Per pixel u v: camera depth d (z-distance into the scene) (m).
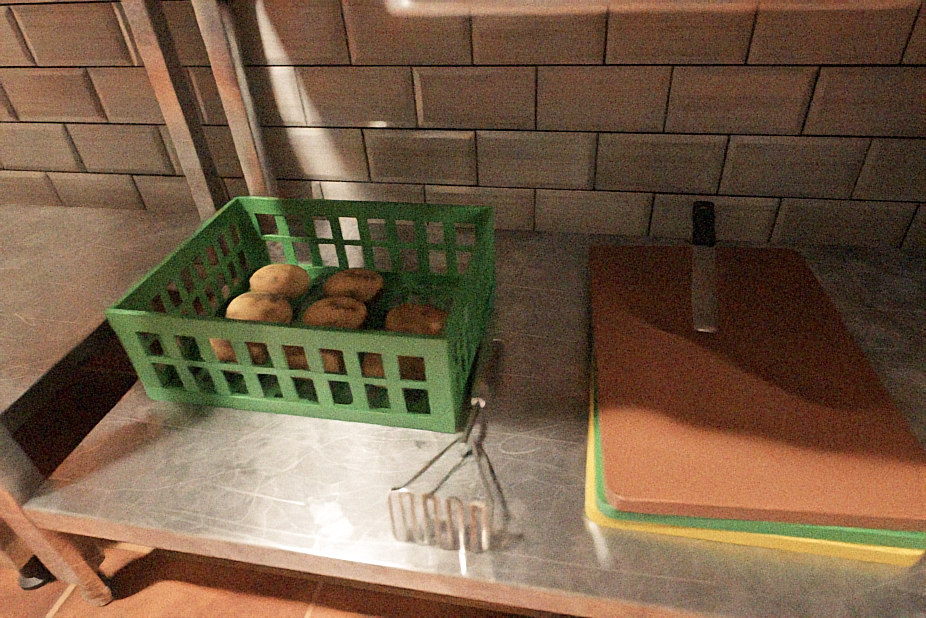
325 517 0.594
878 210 0.938
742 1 0.248
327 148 1.053
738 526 0.532
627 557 0.544
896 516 0.498
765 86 0.860
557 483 0.613
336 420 0.701
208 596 0.762
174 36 0.981
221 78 0.944
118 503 0.620
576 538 0.562
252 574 0.783
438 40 0.907
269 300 0.809
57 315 0.879
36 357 0.801
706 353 0.675
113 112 1.091
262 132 1.026
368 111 0.997
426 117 0.985
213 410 0.724
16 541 0.739
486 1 0.266
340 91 0.985
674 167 0.958
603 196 1.012
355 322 0.781
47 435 1.005
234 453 0.667
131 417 0.721
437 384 0.632
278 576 0.779
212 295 1.327
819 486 0.526
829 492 0.520
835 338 0.684
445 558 0.552
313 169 1.085
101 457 0.672
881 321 0.798
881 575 0.519
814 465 0.544
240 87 0.952
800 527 0.519
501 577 0.535
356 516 0.593
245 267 0.993
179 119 0.990
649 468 0.550
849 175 0.914
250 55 0.976
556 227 1.064
